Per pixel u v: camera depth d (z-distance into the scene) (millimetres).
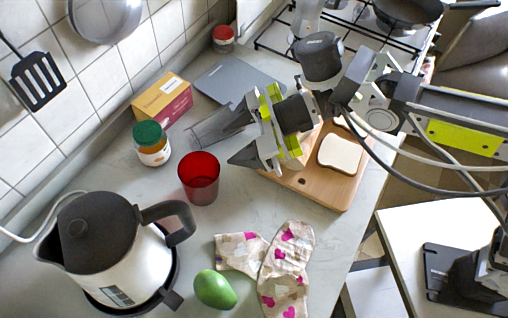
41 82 510
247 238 646
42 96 560
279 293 574
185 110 814
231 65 889
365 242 1565
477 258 646
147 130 666
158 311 580
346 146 754
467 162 1837
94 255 412
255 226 672
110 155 746
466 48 1467
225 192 710
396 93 421
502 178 460
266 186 722
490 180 1781
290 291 576
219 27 908
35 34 496
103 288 452
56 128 621
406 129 446
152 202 690
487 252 642
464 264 670
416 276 695
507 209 455
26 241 605
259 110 557
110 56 657
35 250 421
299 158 688
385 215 767
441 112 390
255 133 796
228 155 760
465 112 410
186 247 643
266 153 479
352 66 436
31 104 514
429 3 1082
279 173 477
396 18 1061
